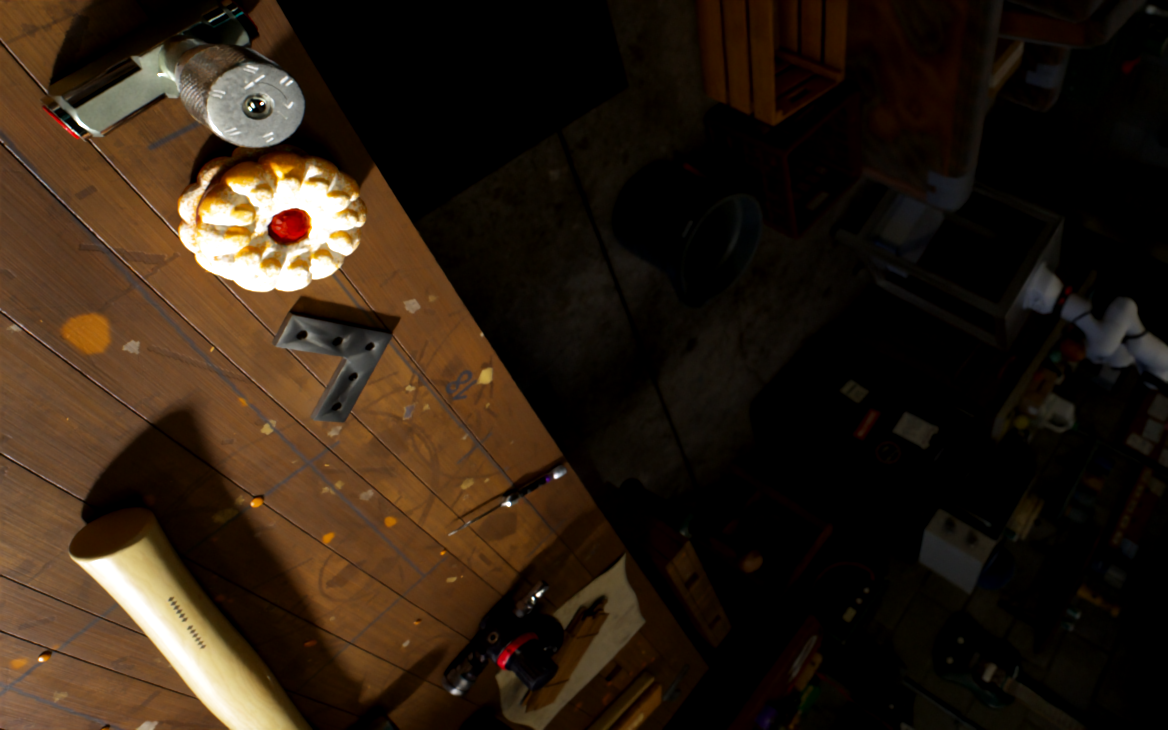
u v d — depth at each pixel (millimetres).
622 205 1750
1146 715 2790
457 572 556
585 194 1665
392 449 451
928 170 2088
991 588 2838
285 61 305
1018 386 3036
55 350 274
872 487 2710
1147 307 4241
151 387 313
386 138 1202
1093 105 2619
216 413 344
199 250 298
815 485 3037
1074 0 1654
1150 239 4501
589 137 1598
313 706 481
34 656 309
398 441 452
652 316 2104
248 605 404
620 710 916
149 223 286
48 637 312
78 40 241
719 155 1984
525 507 595
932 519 2791
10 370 263
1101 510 3341
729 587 3019
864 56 1936
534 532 621
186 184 292
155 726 380
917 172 2117
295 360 369
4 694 302
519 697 716
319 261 329
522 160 1471
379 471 449
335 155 343
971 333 3054
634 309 2017
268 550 401
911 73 1892
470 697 644
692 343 2359
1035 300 2807
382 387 424
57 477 292
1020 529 2925
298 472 398
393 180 1246
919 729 2716
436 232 1371
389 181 1242
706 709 2714
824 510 3266
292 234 317
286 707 431
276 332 354
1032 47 2379
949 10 1701
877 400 2938
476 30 1256
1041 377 3112
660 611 929
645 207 1729
